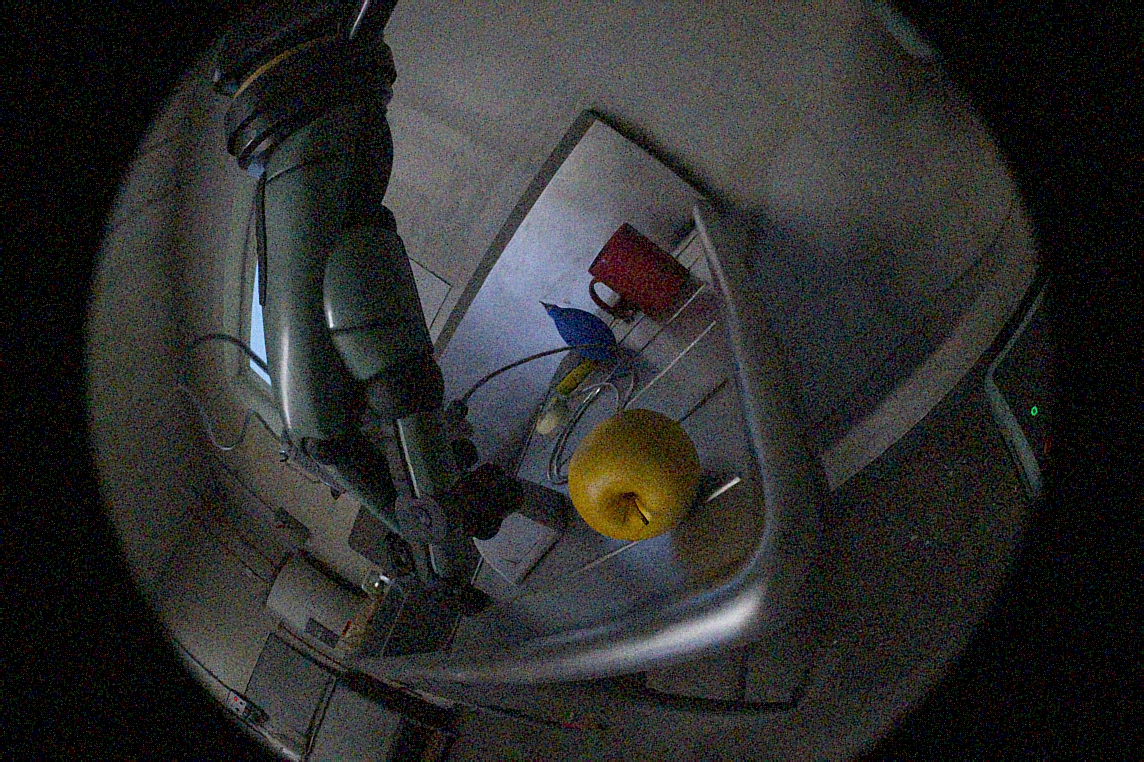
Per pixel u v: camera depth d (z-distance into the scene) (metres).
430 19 0.506
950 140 0.391
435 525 0.102
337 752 1.115
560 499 0.417
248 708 1.109
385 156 0.102
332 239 0.089
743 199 0.620
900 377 0.714
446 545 0.105
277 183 0.080
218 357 1.201
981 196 0.416
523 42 0.528
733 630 0.128
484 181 0.694
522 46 0.533
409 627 0.803
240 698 1.127
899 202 0.523
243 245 0.973
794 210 0.604
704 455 0.254
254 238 0.965
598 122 0.557
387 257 0.097
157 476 1.279
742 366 0.234
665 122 0.576
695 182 0.624
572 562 0.314
